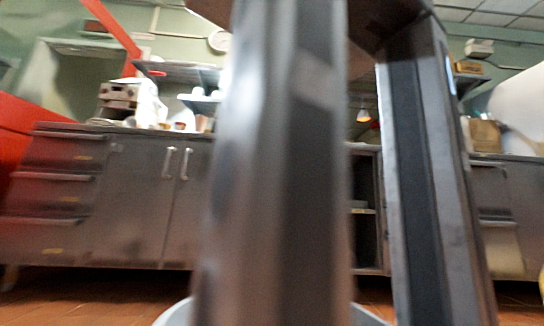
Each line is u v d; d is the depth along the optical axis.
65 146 0.974
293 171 0.099
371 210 1.038
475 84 1.877
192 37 1.997
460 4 2.112
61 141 0.978
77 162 0.959
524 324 0.842
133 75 1.820
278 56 0.110
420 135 0.334
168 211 0.935
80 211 0.908
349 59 0.595
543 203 1.083
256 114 0.098
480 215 1.070
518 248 1.013
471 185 0.301
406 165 0.346
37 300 0.828
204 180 0.982
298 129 0.106
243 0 0.188
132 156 0.985
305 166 0.105
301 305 0.089
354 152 1.108
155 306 0.830
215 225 0.125
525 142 1.558
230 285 0.086
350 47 0.549
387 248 0.965
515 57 2.252
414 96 0.355
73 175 0.912
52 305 0.798
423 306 0.290
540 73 1.495
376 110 4.584
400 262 0.328
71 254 0.862
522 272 0.984
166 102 1.810
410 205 0.329
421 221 0.311
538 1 2.039
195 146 1.021
